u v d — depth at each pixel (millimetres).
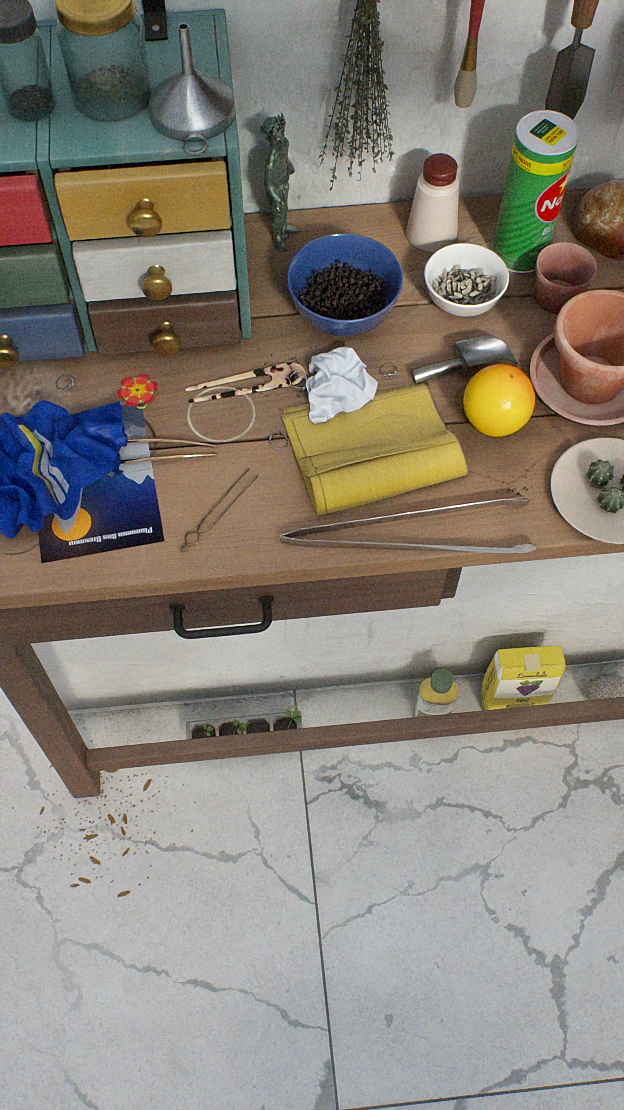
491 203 1359
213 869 1763
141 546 1131
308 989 1678
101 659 1718
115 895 1744
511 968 1692
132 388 1223
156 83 1057
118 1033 1649
